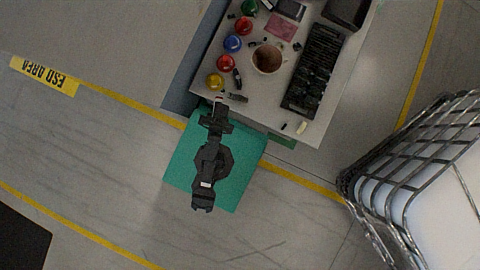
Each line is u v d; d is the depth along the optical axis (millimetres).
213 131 1534
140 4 793
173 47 1268
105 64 768
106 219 2720
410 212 1636
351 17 1846
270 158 2729
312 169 2735
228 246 2737
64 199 2711
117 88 913
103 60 747
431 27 2727
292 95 1839
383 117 2736
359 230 2751
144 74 1086
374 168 2367
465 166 1607
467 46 2736
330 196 2740
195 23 1415
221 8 1794
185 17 1228
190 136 2039
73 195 2712
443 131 1985
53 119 2697
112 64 807
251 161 2047
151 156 2715
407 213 1649
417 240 1652
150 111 2707
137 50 927
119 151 2711
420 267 1805
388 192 1891
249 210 2734
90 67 700
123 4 706
